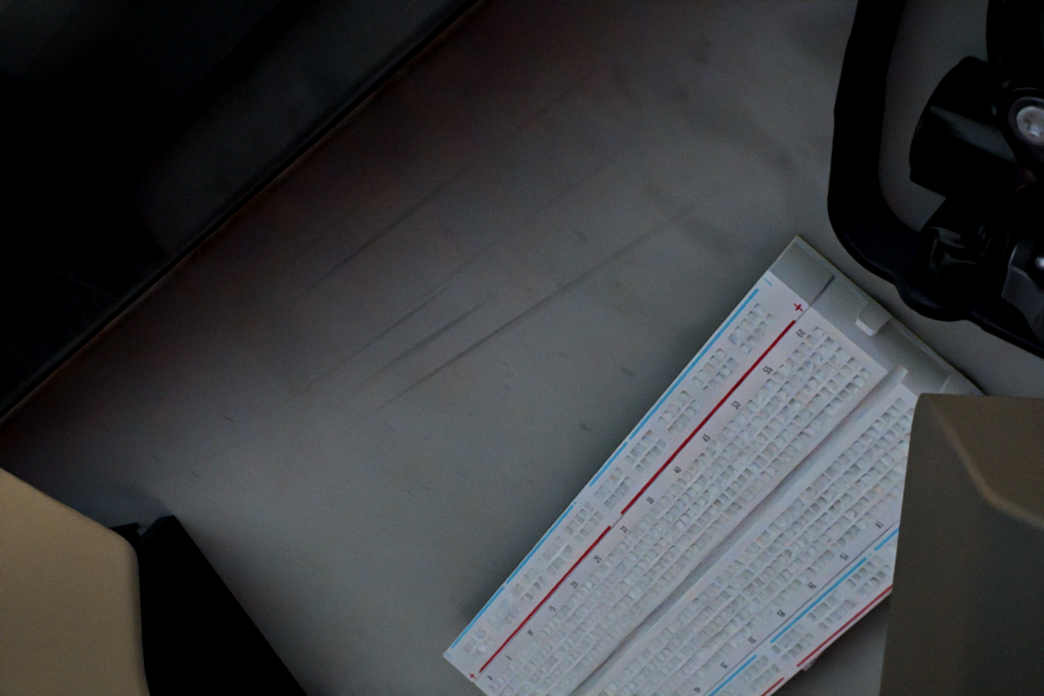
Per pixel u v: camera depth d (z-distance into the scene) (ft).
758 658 1.478
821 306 1.264
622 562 1.500
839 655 1.485
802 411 1.318
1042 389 1.248
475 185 1.414
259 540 1.816
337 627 1.827
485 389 1.532
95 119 1.263
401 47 1.124
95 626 0.363
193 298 1.665
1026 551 0.417
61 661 0.351
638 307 1.396
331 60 1.158
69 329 1.297
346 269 1.540
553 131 1.346
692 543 1.446
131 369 1.772
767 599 1.437
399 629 1.775
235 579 1.874
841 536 1.361
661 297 1.379
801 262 1.274
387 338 1.560
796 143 1.243
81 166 1.298
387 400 1.603
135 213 1.338
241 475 1.773
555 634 1.599
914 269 1.194
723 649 1.494
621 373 1.442
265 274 1.597
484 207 1.422
